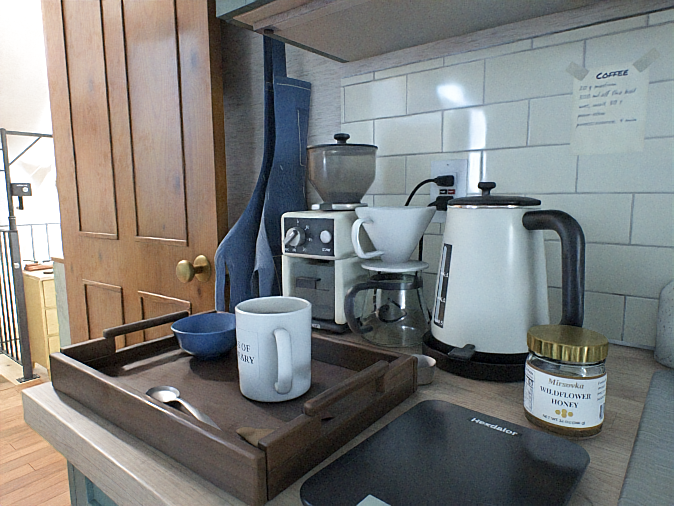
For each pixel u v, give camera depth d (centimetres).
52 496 170.2
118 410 43.8
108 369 56.9
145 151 118.1
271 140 102.8
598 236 67.7
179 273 104.6
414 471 34.1
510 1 64.5
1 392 261.2
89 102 132.0
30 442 207.8
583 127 67.3
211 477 35.4
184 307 115.7
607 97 65.0
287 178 97.0
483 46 75.3
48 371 273.8
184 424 37.0
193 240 110.4
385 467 34.6
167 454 39.1
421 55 83.5
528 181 73.1
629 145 63.9
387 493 31.6
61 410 48.0
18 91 280.5
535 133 71.7
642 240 64.3
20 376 283.2
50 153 332.1
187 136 107.3
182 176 109.4
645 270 64.4
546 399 41.8
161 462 38.5
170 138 111.3
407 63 84.2
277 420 43.7
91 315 146.1
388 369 46.2
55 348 274.0
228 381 53.0
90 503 54.3
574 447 37.1
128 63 118.2
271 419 43.9
